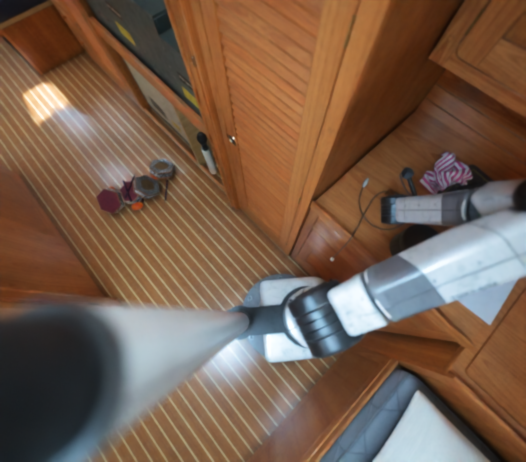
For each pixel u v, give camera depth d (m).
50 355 0.057
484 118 0.795
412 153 0.856
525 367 0.660
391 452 0.670
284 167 0.767
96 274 1.493
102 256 1.529
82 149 1.785
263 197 1.126
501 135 0.791
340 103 0.427
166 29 0.875
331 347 0.412
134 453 1.209
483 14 0.429
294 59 0.442
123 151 1.777
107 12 1.114
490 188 0.377
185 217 1.609
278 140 0.676
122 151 1.777
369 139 0.730
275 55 0.474
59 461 0.059
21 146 1.798
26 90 1.971
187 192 1.667
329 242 0.919
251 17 0.460
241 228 1.581
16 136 1.827
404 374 0.820
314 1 0.350
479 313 0.686
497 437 0.662
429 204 0.488
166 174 1.636
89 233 1.578
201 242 1.553
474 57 0.475
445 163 0.795
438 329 0.736
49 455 0.054
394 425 0.758
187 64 0.698
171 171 1.640
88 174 1.718
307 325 0.437
